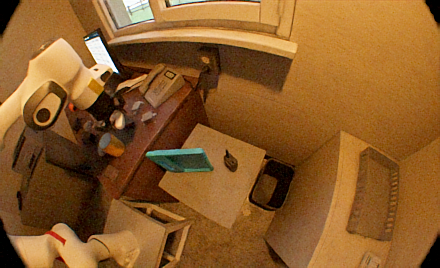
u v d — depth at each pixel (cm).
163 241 48.7
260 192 102.8
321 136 59.8
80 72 17.0
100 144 43.7
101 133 57.8
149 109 61.4
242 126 91.1
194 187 58.7
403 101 20.2
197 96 74.2
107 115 31.3
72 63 14.1
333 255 24.7
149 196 63.2
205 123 96.3
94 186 108.8
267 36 36.1
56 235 14.3
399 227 17.5
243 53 46.2
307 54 34.3
